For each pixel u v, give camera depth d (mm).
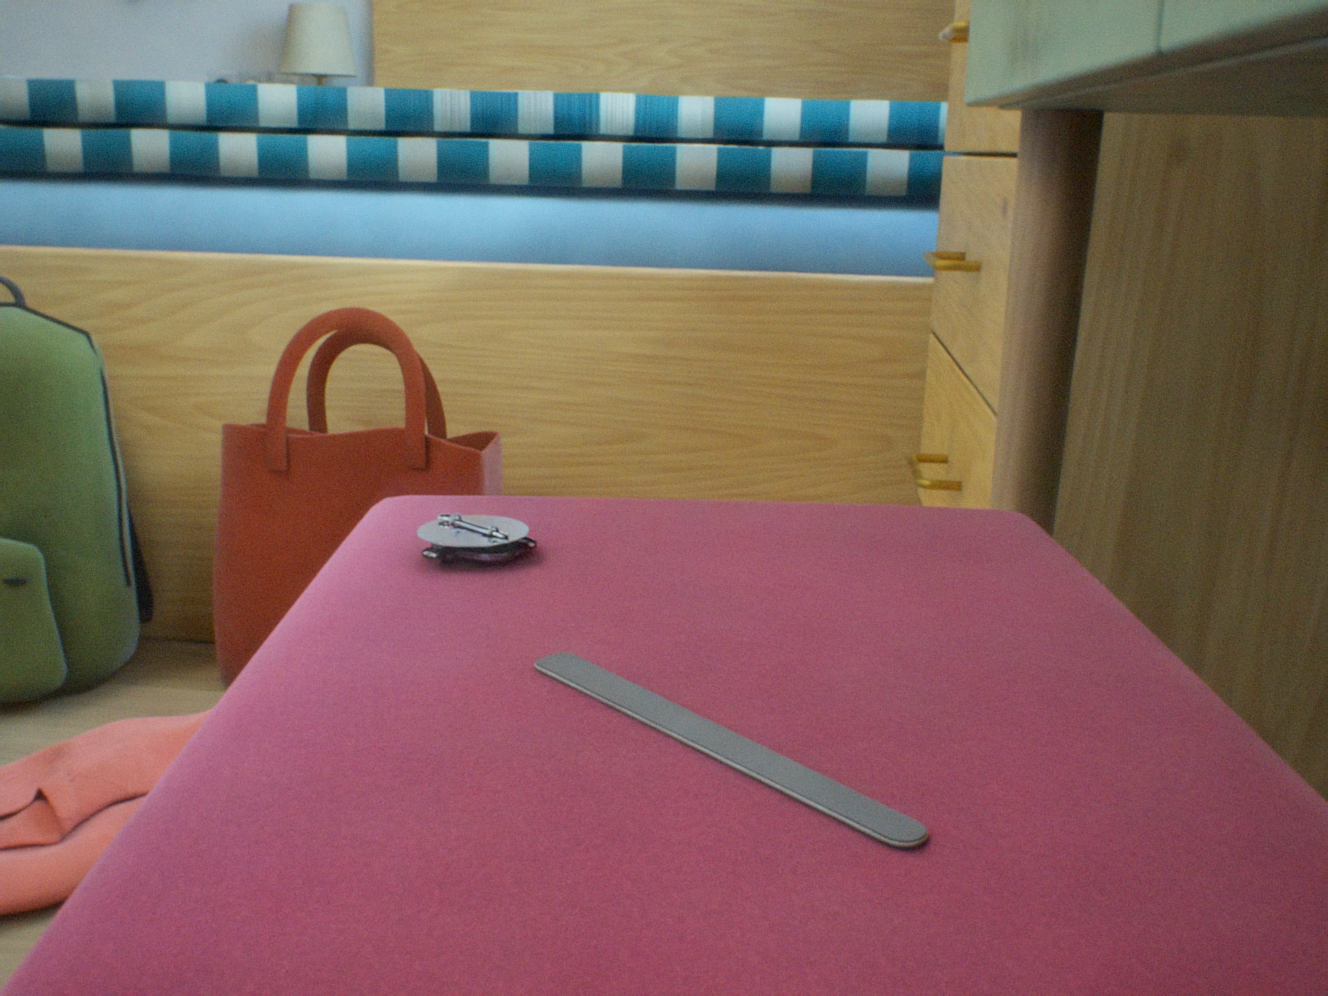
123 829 309
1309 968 261
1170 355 802
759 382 1475
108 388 1441
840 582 483
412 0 3268
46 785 1114
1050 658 416
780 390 1475
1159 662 418
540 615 441
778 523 559
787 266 1481
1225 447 812
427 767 333
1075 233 686
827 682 392
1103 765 344
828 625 439
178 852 293
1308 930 274
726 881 285
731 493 1511
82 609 1426
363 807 312
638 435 1504
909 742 354
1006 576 497
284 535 1420
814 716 368
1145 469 820
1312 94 465
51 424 1379
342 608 446
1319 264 780
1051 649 424
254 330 1518
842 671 400
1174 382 805
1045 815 317
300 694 376
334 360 1445
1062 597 476
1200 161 772
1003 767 341
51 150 1545
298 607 451
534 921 269
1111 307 798
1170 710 381
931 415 1306
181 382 1542
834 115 1581
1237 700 852
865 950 262
